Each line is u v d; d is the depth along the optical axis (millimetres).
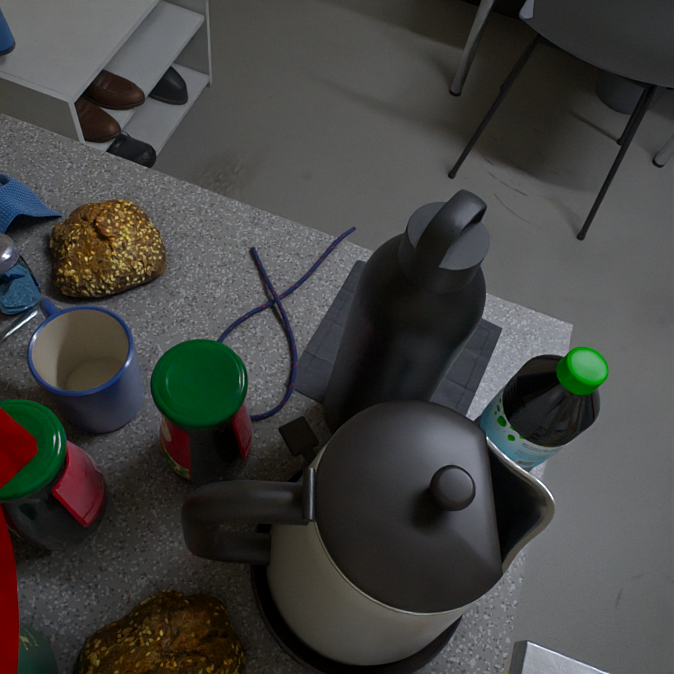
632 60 1528
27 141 719
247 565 537
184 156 1919
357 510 347
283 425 556
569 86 2288
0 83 1378
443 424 378
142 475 561
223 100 2048
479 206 357
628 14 1436
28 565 517
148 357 615
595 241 1961
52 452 408
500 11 2429
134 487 556
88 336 564
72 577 517
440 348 410
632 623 1441
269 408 605
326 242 705
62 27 1455
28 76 1372
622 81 2164
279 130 2017
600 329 1809
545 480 1576
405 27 2331
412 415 379
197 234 689
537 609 1430
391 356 426
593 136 2181
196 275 664
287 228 707
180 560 533
